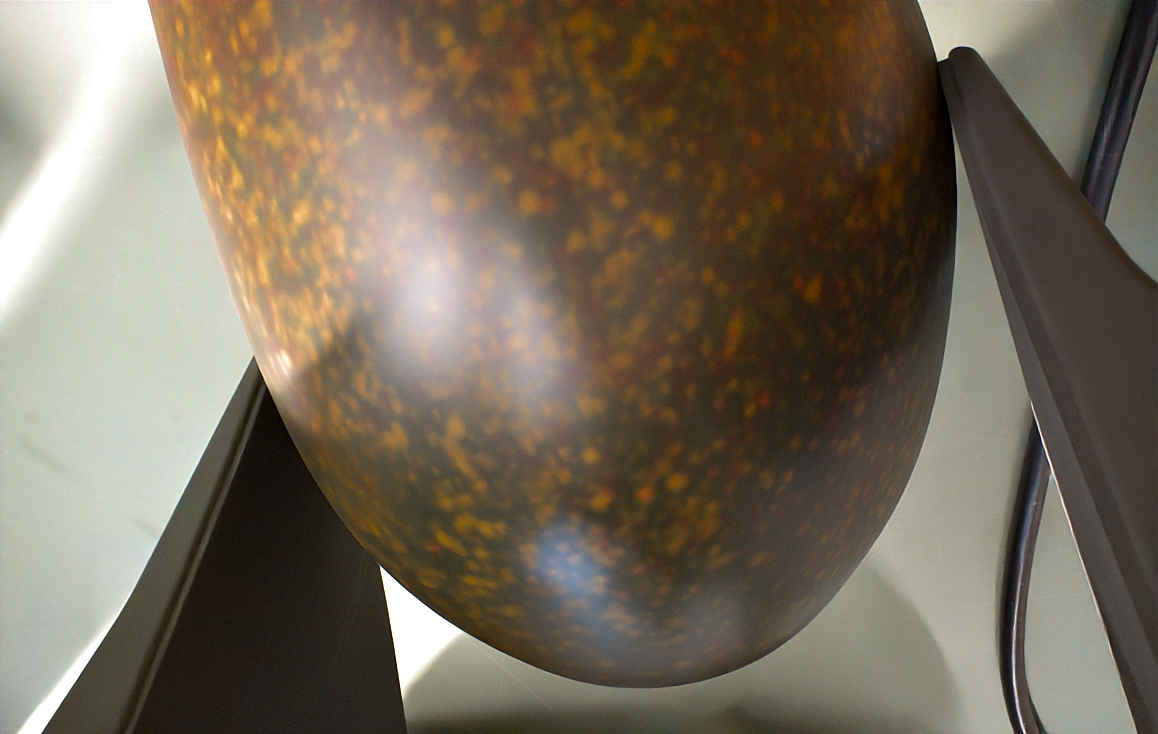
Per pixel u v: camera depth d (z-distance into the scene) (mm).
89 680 91
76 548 175
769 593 90
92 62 138
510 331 76
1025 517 178
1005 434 175
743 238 77
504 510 81
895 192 84
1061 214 76
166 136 143
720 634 91
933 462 177
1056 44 144
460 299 76
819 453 85
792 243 79
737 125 77
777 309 79
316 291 82
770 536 86
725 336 77
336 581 111
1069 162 152
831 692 201
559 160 74
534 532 82
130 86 139
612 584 85
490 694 196
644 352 76
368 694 111
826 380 83
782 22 79
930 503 181
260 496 104
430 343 78
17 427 163
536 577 85
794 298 79
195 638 93
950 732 208
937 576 189
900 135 84
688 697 200
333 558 111
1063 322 70
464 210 75
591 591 85
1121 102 144
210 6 81
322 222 80
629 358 76
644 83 75
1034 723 204
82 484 169
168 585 94
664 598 86
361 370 81
